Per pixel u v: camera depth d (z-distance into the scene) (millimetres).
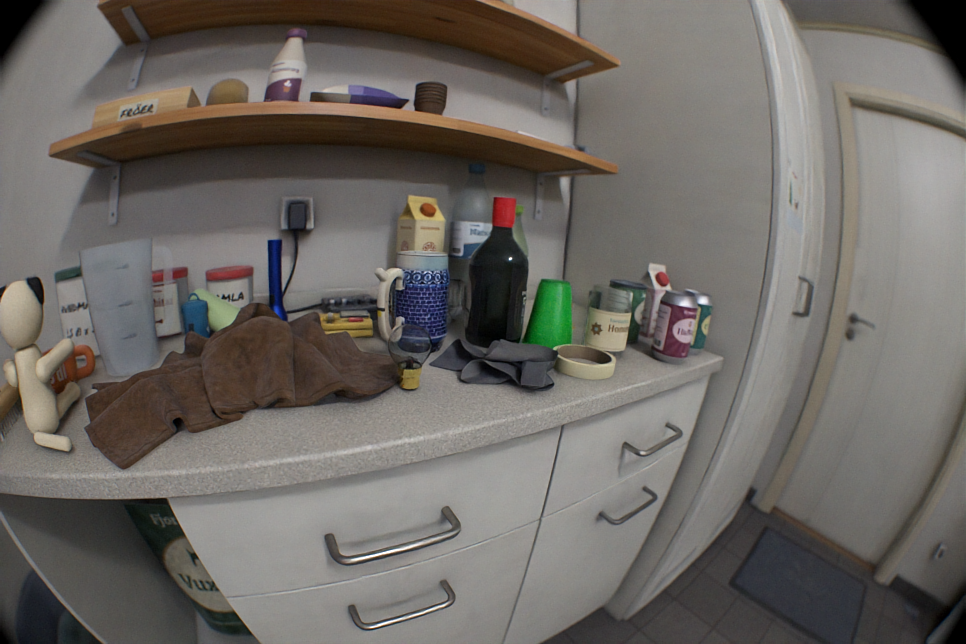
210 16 322
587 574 649
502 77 729
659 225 708
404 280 450
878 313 794
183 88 316
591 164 683
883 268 741
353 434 290
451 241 716
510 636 601
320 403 334
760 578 873
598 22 684
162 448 214
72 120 255
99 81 259
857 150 704
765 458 1284
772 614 695
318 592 317
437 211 680
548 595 593
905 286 645
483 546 422
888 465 709
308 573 303
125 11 155
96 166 335
